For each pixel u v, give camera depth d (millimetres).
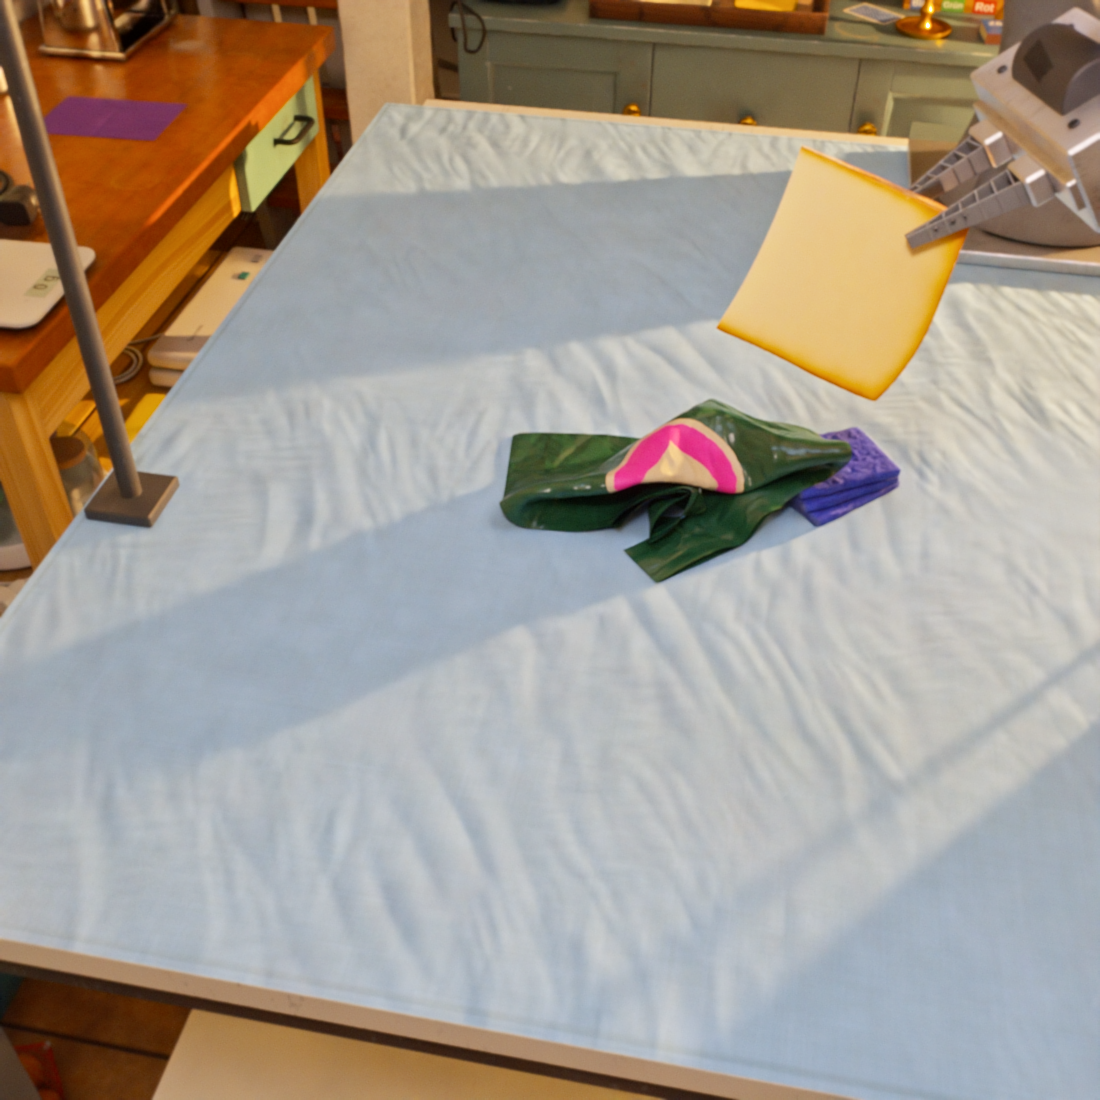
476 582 1014
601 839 828
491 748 885
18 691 923
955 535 1062
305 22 2701
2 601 1580
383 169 1590
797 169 700
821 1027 731
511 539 1055
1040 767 876
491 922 781
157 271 1641
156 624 976
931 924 782
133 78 1860
